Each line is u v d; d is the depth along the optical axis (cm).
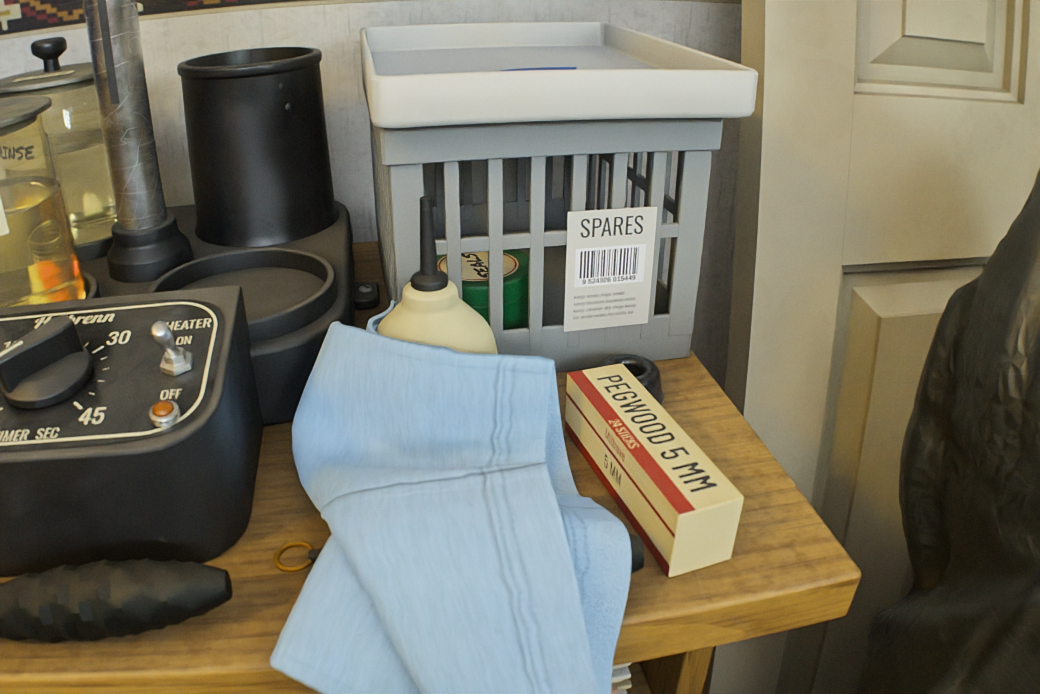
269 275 45.2
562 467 36.0
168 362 30.4
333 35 57.8
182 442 27.8
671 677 43.6
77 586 25.1
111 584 25.4
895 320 55.2
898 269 54.8
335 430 36.0
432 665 24.8
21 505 27.1
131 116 41.2
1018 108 51.4
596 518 29.2
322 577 26.8
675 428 33.6
